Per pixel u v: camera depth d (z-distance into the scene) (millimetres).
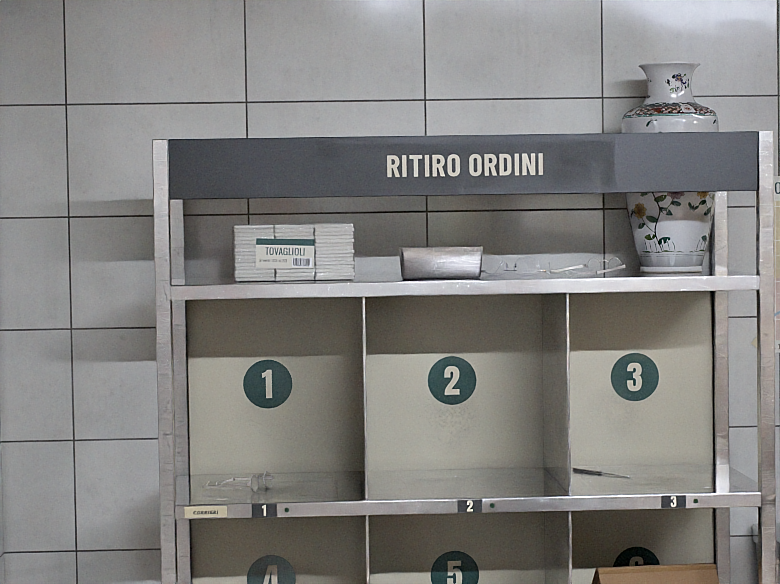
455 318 4070
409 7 4056
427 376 4073
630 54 4081
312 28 4049
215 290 3615
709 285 3655
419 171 3621
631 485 3795
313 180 3614
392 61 4059
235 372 4055
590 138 3633
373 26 4054
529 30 4069
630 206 3910
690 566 3901
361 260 4075
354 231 4072
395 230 4075
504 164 3628
